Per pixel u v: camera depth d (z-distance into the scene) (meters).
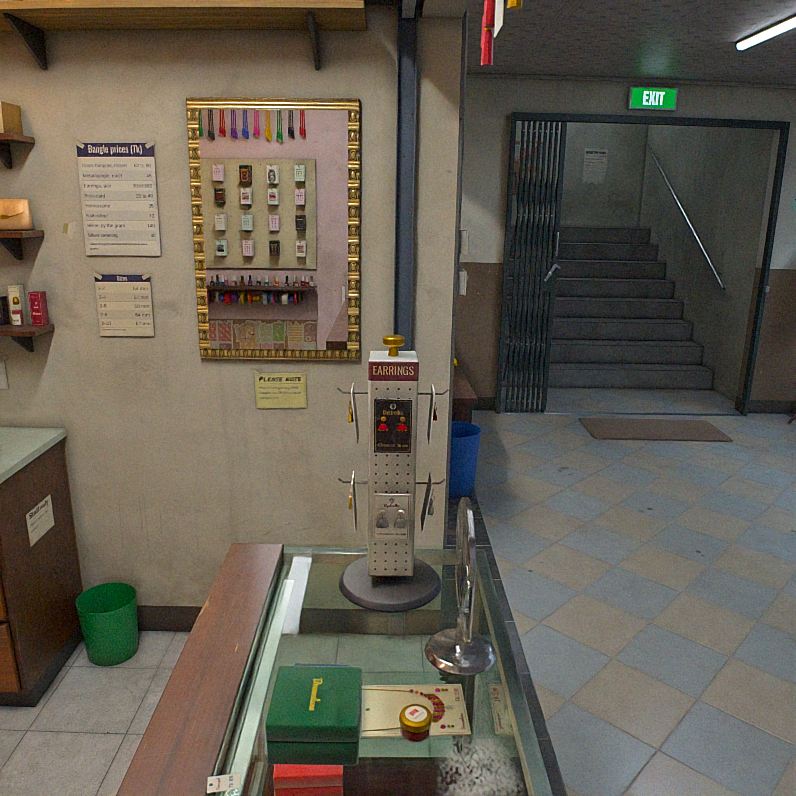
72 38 1.952
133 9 1.737
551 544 3.198
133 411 2.263
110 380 2.233
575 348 6.224
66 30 1.940
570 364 6.179
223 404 2.258
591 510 3.567
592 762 1.916
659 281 6.926
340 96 2.003
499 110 4.730
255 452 2.305
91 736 1.978
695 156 6.401
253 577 1.150
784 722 2.064
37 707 2.086
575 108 4.728
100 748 1.934
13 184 2.063
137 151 2.034
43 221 2.094
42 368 2.221
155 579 2.434
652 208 7.470
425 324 2.190
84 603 2.343
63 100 1.999
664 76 4.574
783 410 5.339
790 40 3.491
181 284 2.150
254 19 1.837
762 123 4.677
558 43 3.754
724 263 5.840
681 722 2.070
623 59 4.102
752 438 4.740
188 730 0.806
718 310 5.946
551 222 4.871
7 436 2.177
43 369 2.222
